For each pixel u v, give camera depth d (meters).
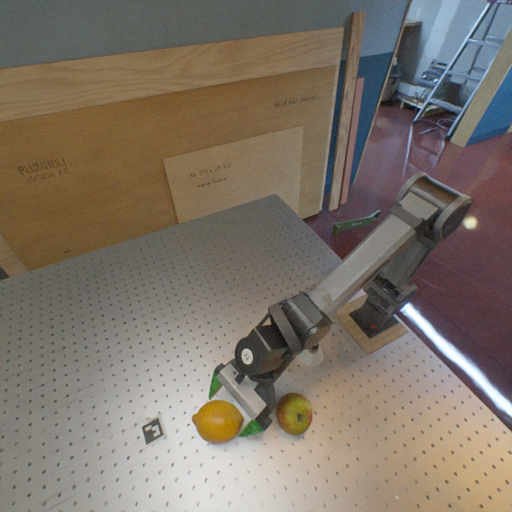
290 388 0.653
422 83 3.691
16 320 0.779
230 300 0.817
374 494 0.526
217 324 0.765
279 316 0.475
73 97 1.260
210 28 1.389
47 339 0.740
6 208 1.369
